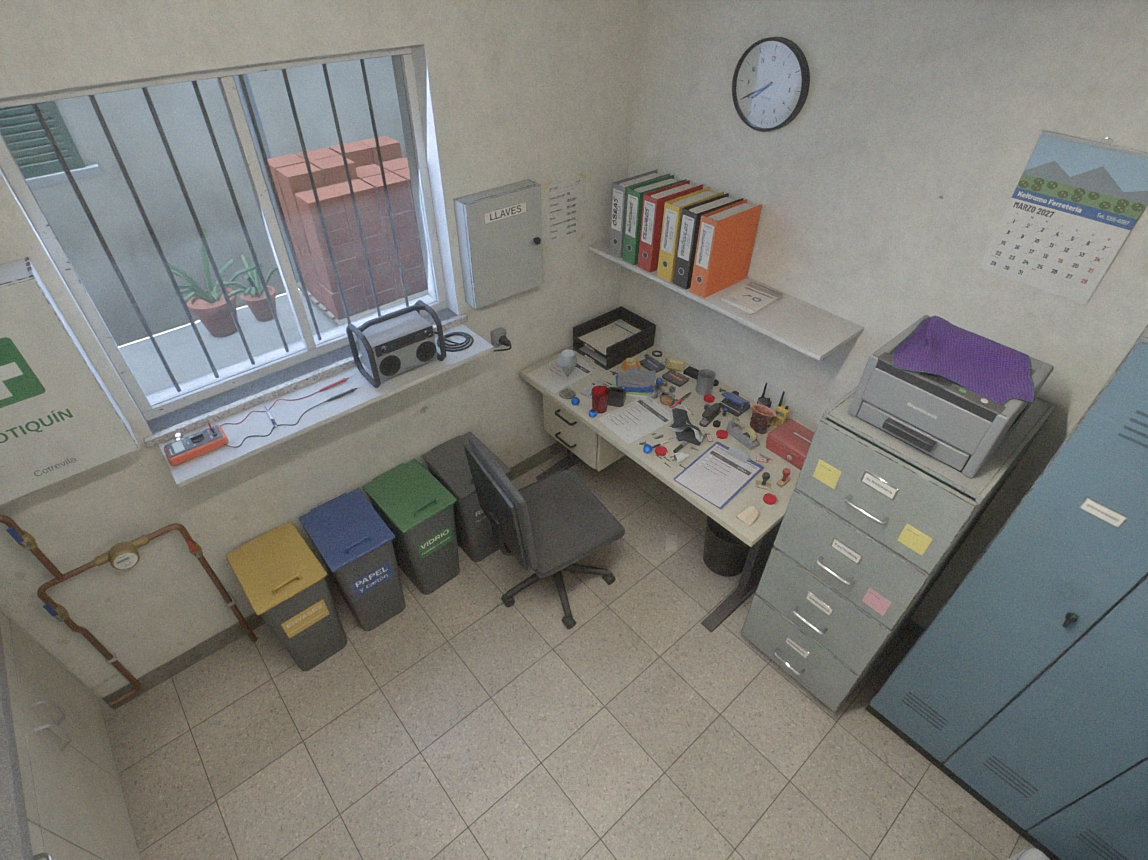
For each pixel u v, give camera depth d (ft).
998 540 5.300
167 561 7.151
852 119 6.260
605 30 7.496
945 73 5.448
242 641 8.492
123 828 6.036
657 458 8.020
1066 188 5.103
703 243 7.301
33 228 4.893
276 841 6.598
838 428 5.699
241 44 5.108
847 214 6.745
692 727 7.639
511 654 8.401
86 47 4.456
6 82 4.257
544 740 7.503
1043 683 5.529
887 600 6.082
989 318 6.062
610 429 8.471
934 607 8.096
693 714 7.768
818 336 6.990
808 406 8.318
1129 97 4.564
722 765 7.283
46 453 5.227
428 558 8.612
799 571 6.924
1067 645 5.196
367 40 5.759
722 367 9.265
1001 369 5.285
